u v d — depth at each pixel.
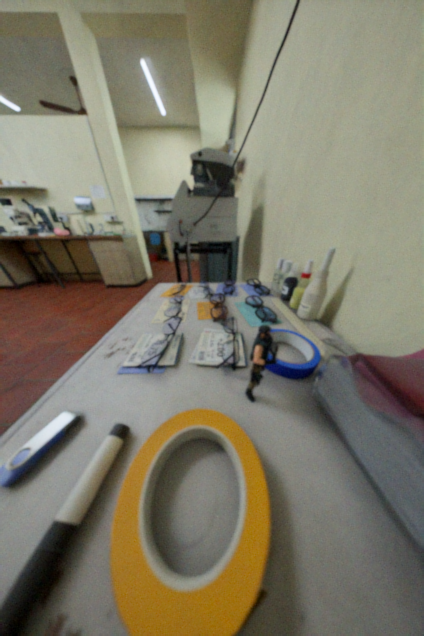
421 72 0.192
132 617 0.073
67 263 2.785
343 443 0.150
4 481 0.122
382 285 0.240
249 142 1.055
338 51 0.315
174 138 3.655
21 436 0.157
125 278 2.427
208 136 2.267
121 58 2.153
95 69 1.655
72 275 2.908
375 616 0.083
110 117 1.890
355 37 0.278
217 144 2.477
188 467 0.136
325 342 0.285
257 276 0.915
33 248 2.636
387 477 0.116
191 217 0.778
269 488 0.124
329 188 0.345
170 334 0.268
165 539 0.104
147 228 4.665
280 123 0.582
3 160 2.039
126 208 2.318
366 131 0.261
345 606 0.085
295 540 0.103
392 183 0.225
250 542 0.090
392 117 0.224
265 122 0.741
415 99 0.198
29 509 0.116
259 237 0.864
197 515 0.113
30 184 2.177
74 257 2.730
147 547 0.089
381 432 0.118
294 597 0.087
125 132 3.587
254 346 0.161
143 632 0.070
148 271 2.934
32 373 1.010
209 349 0.257
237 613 0.073
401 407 0.122
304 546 0.101
